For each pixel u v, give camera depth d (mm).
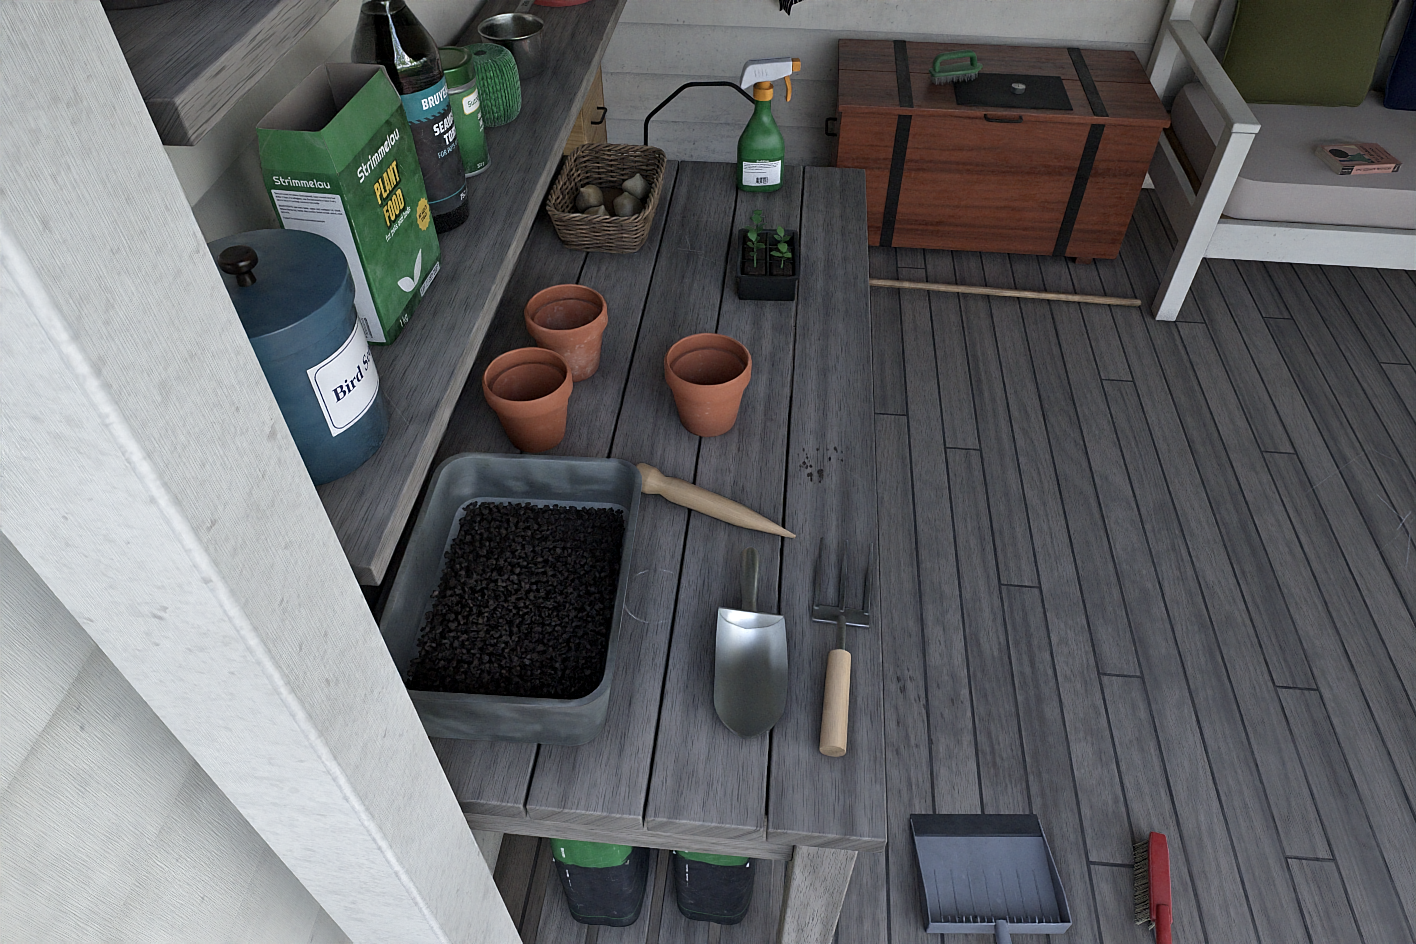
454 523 1059
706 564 1081
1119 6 2948
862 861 1717
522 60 1122
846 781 899
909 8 3016
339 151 672
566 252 1522
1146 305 2882
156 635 481
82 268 341
